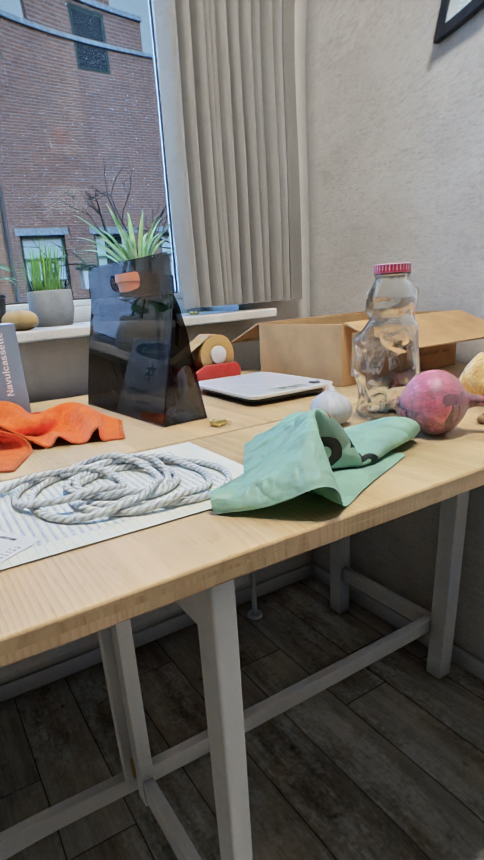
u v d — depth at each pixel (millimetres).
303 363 970
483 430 583
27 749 1116
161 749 1095
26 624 287
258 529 380
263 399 807
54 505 427
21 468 572
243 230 1184
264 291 1263
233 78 1076
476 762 998
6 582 334
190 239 1118
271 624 1481
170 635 1468
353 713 1149
